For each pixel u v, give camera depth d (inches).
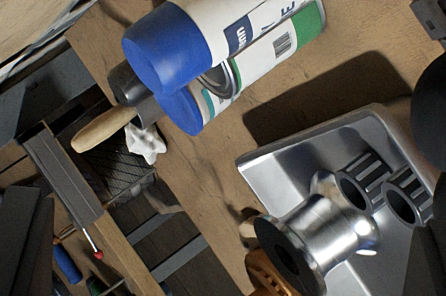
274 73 53.40
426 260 7.35
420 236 7.60
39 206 7.52
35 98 89.72
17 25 49.99
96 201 87.98
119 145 185.88
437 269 7.25
